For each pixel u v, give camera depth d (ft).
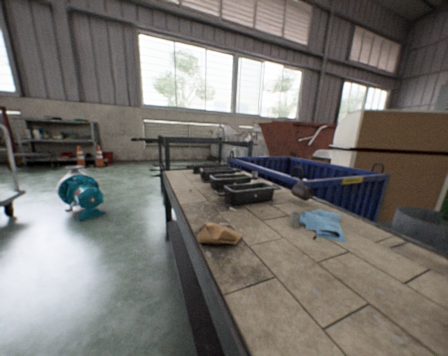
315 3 20.206
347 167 4.894
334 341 0.868
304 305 1.041
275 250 1.529
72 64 13.355
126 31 14.520
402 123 4.611
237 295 1.091
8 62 12.330
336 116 26.096
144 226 5.370
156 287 3.299
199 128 18.451
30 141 13.359
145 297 3.092
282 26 19.432
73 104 13.922
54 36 13.008
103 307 2.889
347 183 3.572
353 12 22.978
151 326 2.639
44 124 13.544
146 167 13.891
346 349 0.835
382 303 1.075
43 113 13.373
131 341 2.441
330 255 1.499
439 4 25.028
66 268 3.652
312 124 9.754
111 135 15.400
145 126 16.516
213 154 17.590
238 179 3.109
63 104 13.692
